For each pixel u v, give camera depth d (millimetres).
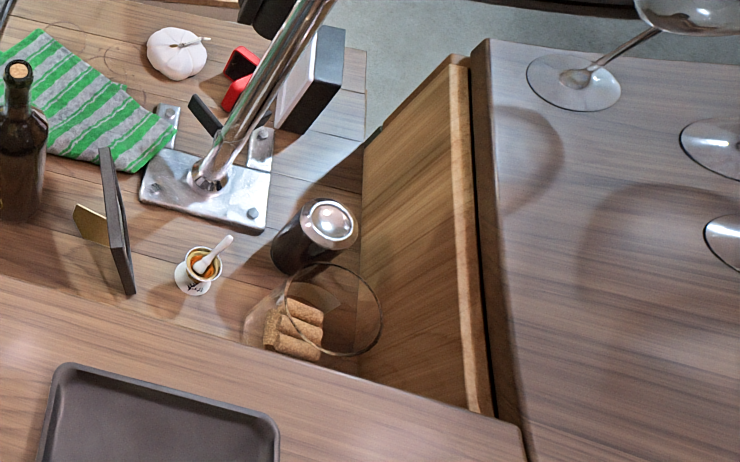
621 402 585
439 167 745
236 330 833
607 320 616
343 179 937
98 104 979
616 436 573
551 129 708
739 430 583
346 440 560
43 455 538
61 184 925
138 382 565
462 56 795
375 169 905
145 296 851
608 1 2241
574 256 643
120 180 929
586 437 571
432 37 2263
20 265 867
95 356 587
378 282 817
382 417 570
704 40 2249
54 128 943
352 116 987
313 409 571
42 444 541
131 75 1016
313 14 598
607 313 619
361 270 870
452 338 646
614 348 605
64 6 1079
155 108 988
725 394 594
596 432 573
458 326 642
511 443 565
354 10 2315
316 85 871
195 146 958
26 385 575
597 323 614
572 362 598
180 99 996
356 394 578
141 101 994
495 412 741
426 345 685
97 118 962
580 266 638
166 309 843
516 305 619
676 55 2224
